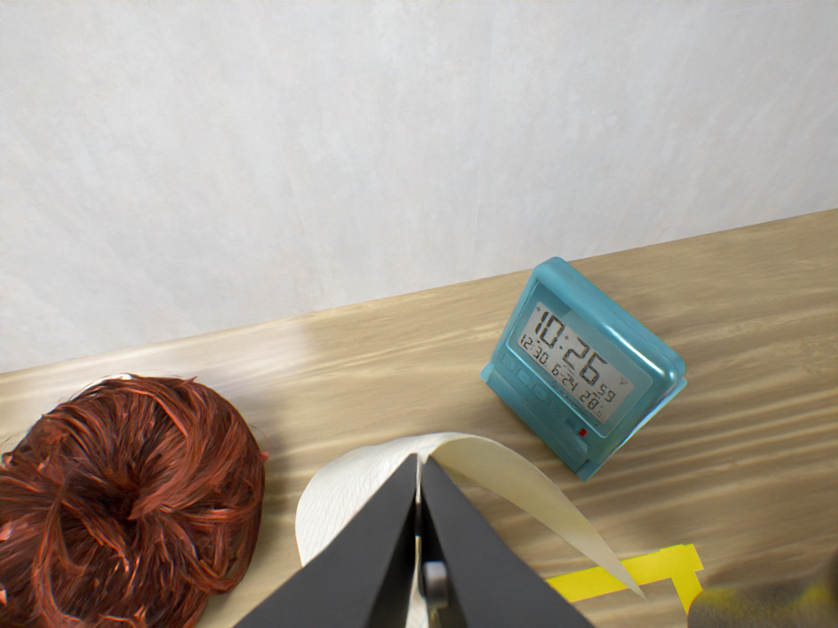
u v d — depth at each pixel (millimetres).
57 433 299
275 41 229
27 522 278
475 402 357
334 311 393
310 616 71
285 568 312
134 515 280
